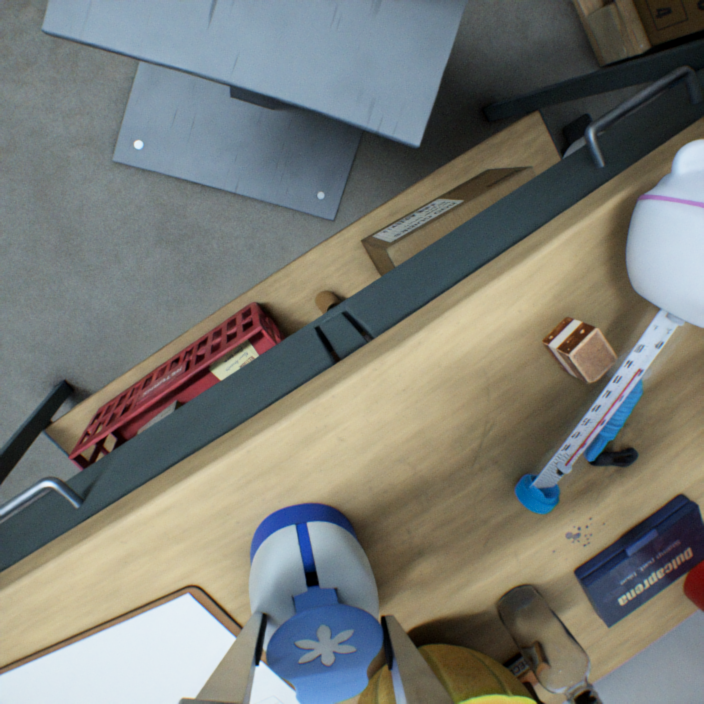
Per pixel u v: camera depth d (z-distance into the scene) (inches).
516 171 31.18
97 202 38.37
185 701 6.19
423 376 10.11
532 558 12.67
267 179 40.12
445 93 41.13
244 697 6.52
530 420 11.08
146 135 37.17
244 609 11.19
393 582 11.84
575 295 10.30
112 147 37.34
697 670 14.74
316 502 10.56
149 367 35.84
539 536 12.44
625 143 14.00
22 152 35.97
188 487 9.85
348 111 15.18
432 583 12.14
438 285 12.88
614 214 9.91
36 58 34.10
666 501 13.25
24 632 10.24
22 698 10.66
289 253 42.82
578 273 10.15
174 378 29.95
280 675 8.07
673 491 13.18
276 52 14.22
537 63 41.78
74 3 12.66
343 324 15.00
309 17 14.06
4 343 40.07
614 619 13.47
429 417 10.45
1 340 39.94
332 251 35.95
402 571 11.77
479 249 13.41
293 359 14.16
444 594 12.39
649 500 13.04
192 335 35.77
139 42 13.36
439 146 42.47
